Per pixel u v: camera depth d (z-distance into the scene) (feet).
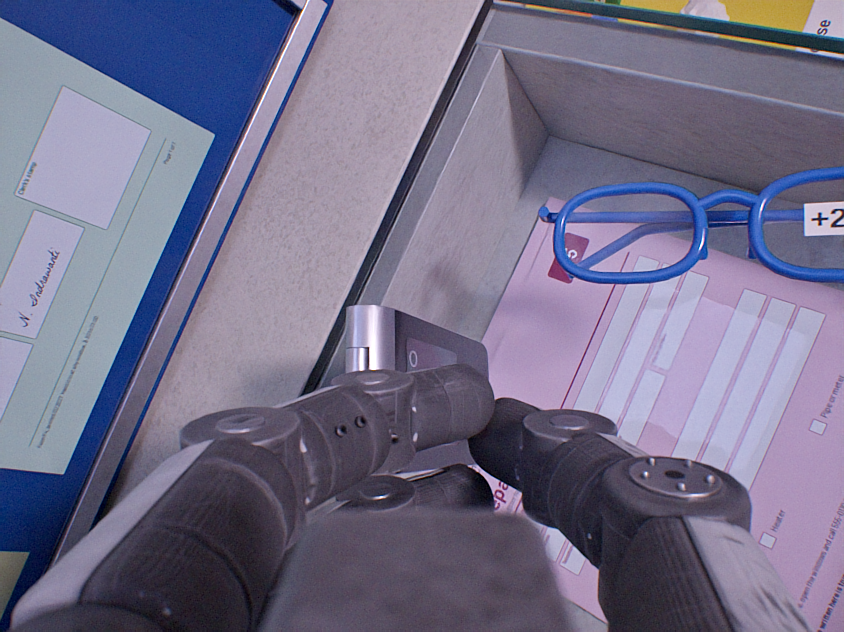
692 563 0.288
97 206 0.990
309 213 1.067
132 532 0.246
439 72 0.996
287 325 1.042
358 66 1.079
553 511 0.451
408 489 0.511
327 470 0.397
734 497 0.351
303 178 1.089
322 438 0.401
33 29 0.866
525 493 0.510
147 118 0.996
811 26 1.827
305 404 0.421
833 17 1.803
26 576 1.108
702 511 0.338
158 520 0.254
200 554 0.243
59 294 0.996
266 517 0.302
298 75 1.137
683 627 0.251
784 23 1.868
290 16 1.092
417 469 0.607
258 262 1.101
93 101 0.940
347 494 0.504
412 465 0.598
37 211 0.939
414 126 0.998
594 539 0.400
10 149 0.892
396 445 0.473
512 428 0.532
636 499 0.354
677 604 0.266
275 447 0.359
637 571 0.305
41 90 0.893
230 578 0.248
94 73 0.929
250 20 1.051
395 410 0.468
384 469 0.471
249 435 0.362
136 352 1.109
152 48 0.970
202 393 1.104
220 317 1.119
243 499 0.295
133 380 1.091
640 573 0.302
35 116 0.899
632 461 0.406
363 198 1.018
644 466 0.390
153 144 1.014
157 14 0.959
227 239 1.149
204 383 1.106
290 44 1.075
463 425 0.508
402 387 0.471
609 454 0.432
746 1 1.934
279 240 1.087
